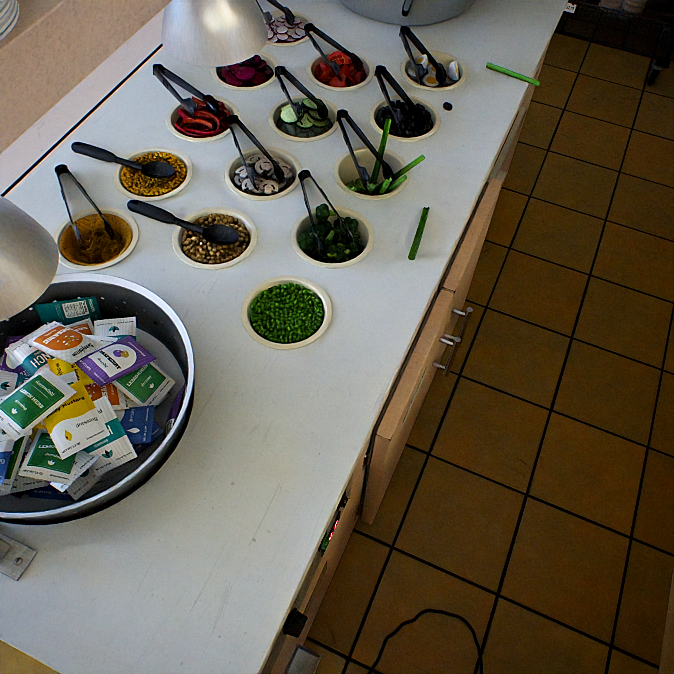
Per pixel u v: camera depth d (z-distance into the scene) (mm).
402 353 1101
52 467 897
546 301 2305
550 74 3068
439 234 1257
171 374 1119
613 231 2506
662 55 3182
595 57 3156
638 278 2377
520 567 1783
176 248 1213
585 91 3001
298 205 1291
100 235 1283
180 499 948
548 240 2470
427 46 1612
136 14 716
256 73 1531
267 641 845
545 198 2598
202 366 1076
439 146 1402
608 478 1936
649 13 3394
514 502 1887
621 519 1867
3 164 1369
